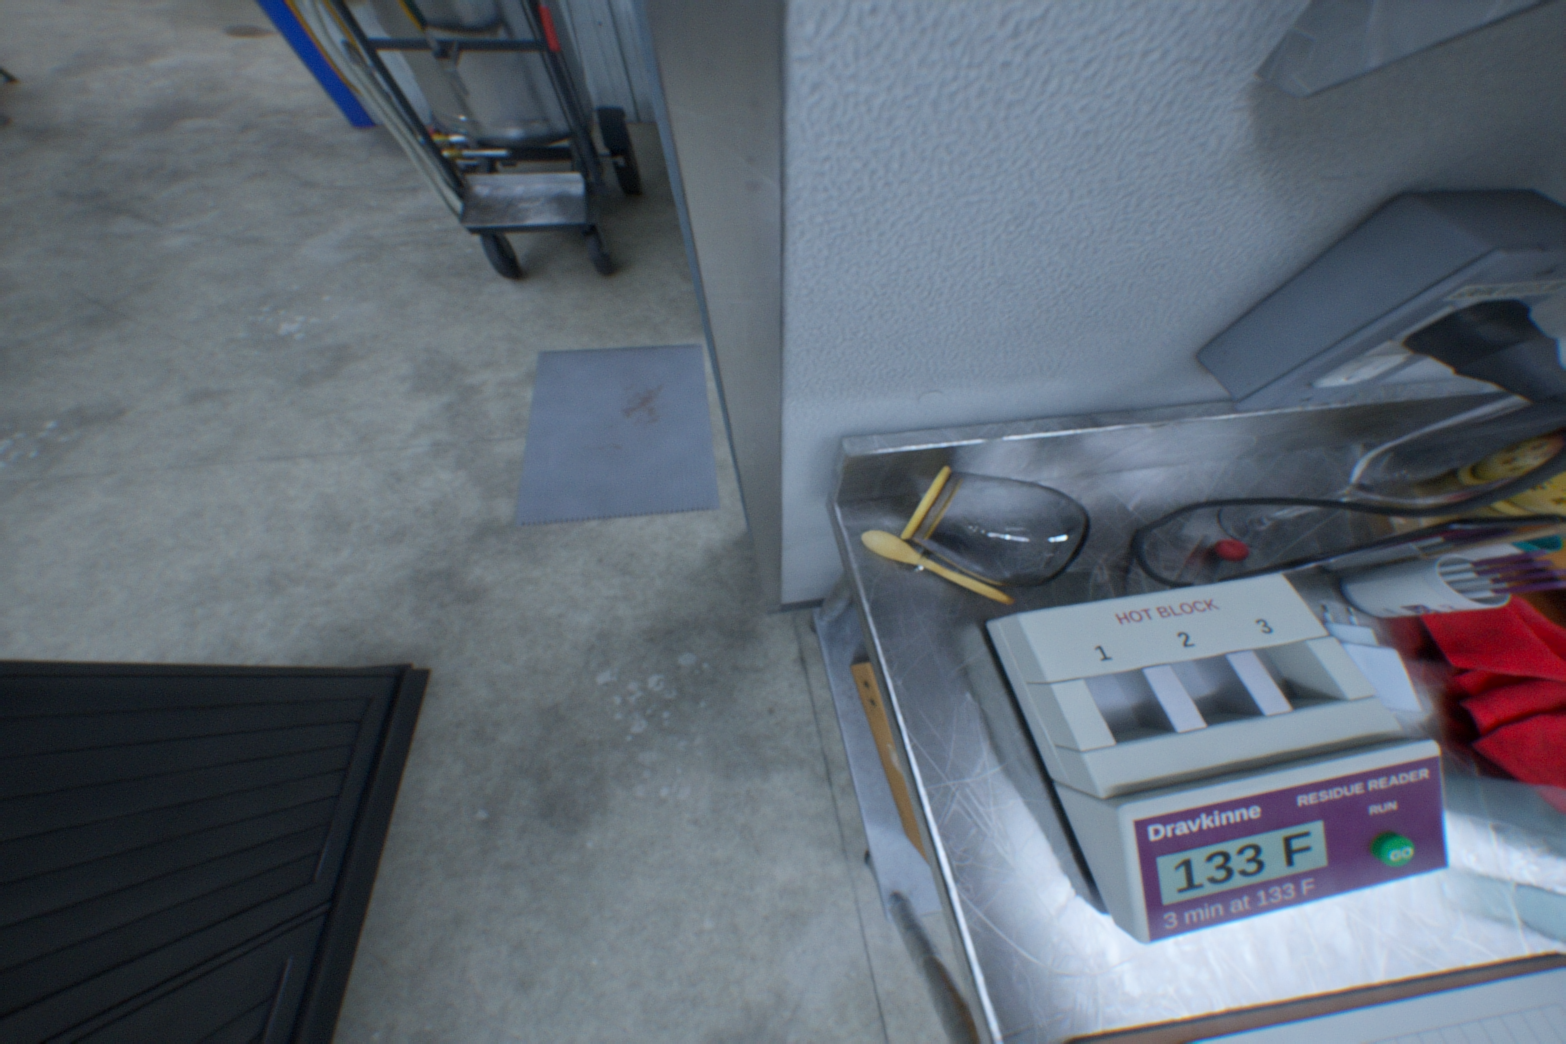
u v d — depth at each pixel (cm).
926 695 33.7
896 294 21.7
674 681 111.8
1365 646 34.4
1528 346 19.3
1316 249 23.0
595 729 105.8
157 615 113.4
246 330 162.8
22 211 190.0
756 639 117.8
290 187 208.3
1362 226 21.5
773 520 49.4
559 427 148.1
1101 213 19.2
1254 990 26.5
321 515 128.9
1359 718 28.7
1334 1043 25.3
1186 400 37.1
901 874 78.6
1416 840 27.0
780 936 89.5
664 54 12.2
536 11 128.0
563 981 84.9
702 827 97.6
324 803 82.9
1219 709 31.3
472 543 127.0
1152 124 16.0
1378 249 21.1
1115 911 26.5
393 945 86.2
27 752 51.1
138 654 108.8
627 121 255.9
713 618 119.9
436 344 164.0
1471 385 39.4
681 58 12.3
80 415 141.5
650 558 127.4
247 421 143.5
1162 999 26.1
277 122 237.6
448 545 126.3
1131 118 15.7
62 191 198.2
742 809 99.5
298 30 203.5
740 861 95.0
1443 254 19.3
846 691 92.8
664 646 115.8
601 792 99.8
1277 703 28.8
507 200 162.8
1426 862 27.1
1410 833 26.9
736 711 109.1
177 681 63.8
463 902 89.7
